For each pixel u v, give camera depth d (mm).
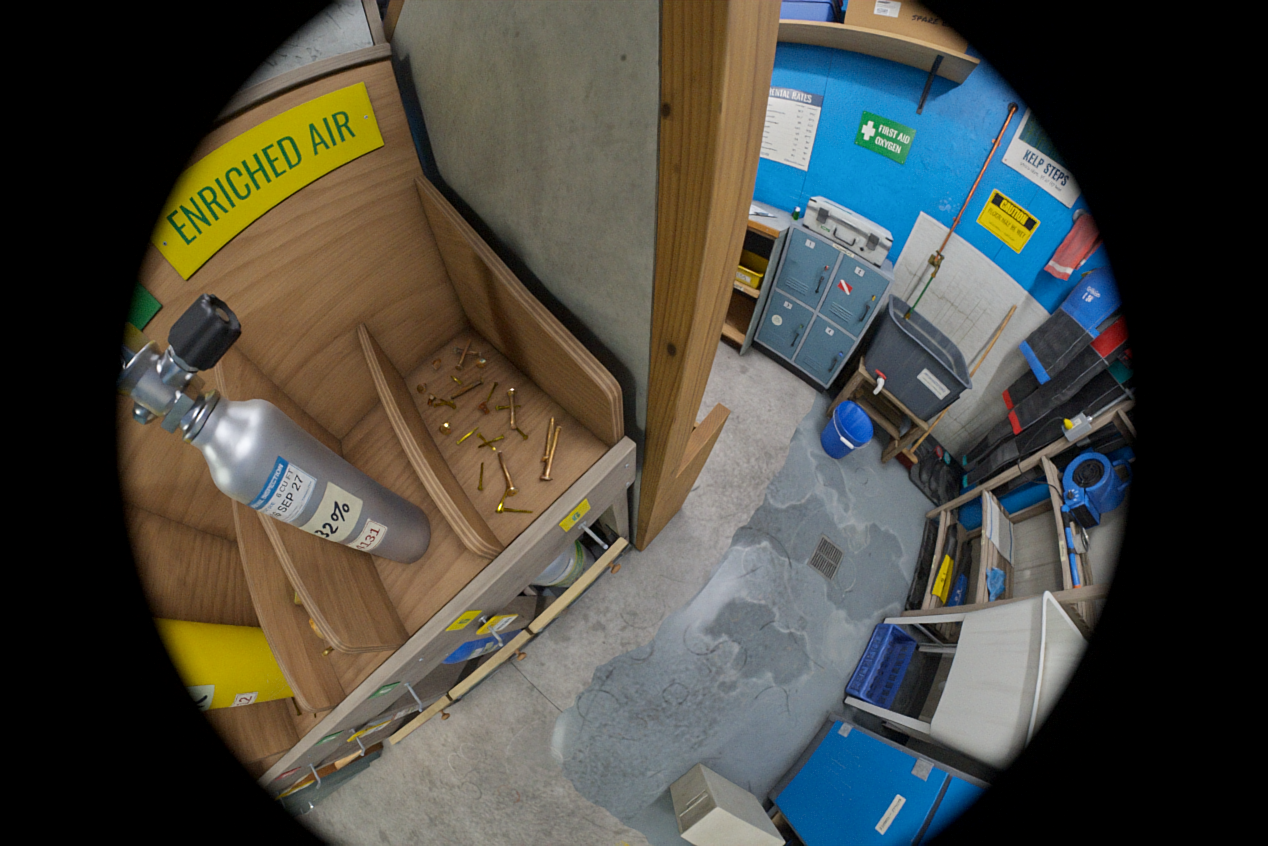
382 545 205
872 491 1247
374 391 391
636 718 759
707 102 71
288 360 217
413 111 173
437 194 244
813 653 839
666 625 1002
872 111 471
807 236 1033
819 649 844
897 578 945
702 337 219
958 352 824
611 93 88
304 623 164
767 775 510
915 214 692
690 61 56
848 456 1381
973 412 938
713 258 154
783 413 1558
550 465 325
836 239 937
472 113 142
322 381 287
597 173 143
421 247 322
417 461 246
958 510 1058
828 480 1312
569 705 793
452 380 424
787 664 834
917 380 912
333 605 140
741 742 642
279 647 103
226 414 59
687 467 596
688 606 1042
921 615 685
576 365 263
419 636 200
